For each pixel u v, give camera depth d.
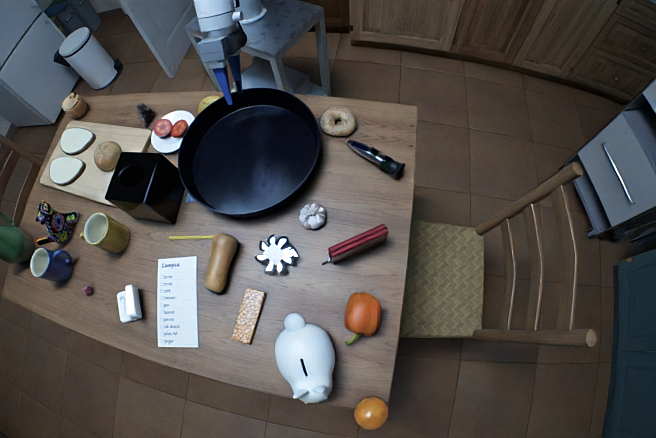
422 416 1.239
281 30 1.018
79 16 2.018
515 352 1.289
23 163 1.823
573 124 1.634
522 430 1.169
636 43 1.160
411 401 1.264
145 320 0.685
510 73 1.766
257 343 0.660
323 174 0.769
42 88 1.656
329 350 0.568
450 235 1.021
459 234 1.020
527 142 1.608
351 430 1.240
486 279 1.403
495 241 1.454
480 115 1.673
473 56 1.753
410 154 0.773
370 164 0.770
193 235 0.742
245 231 0.737
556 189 0.635
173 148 0.804
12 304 1.489
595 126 1.625
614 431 0.975
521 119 1.655
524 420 1.184
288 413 1.278
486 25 1.452
